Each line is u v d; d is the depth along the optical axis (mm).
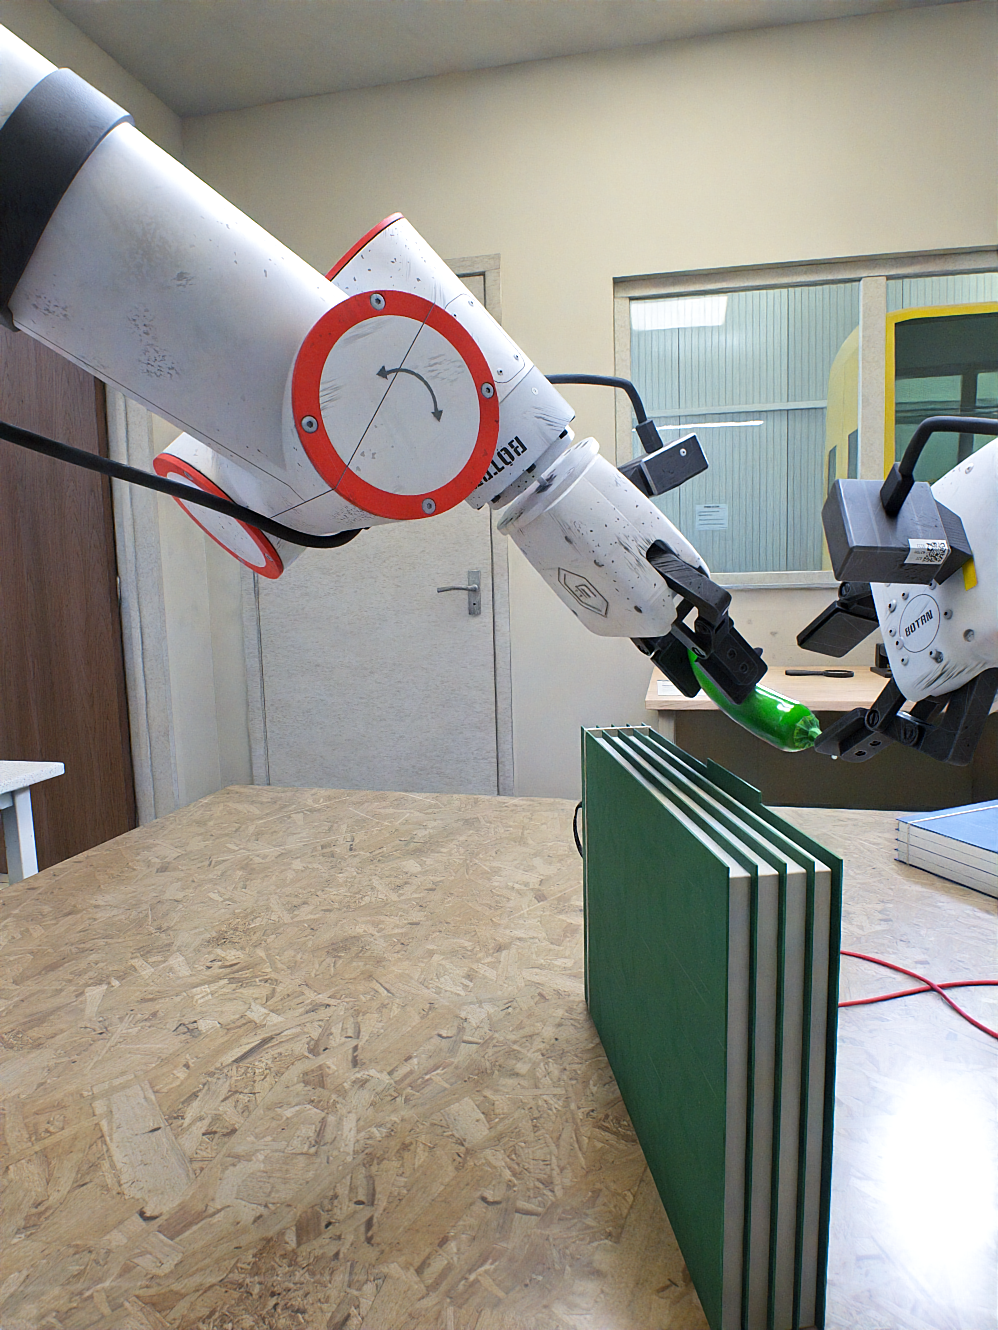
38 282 247
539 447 433
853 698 1971
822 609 2609
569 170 2609
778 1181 355
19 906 897
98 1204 459
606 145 2577
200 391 275
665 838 424
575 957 751
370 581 2914
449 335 298
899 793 2549
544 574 514
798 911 346
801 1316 370
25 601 2857
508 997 683
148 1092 563
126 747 2830
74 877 985
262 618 3017
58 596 2811
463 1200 459
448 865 999
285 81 2661
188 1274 410
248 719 3075
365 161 2741
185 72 2587
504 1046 611
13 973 741
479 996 686
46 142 230
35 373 2732
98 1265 416
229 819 1213
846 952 736
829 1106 355
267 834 1137
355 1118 532
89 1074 584
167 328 260
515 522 456
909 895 865
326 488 286
